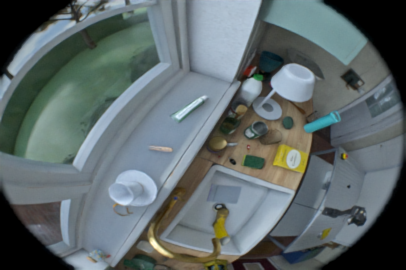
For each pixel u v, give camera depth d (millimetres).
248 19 149
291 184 489
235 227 604
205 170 523
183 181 504
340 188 586
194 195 491
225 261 304
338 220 404
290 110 642
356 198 463
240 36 220
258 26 187
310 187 1048
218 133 583
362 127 746
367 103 647
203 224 620
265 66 700
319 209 553
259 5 86
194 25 222
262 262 612
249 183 726
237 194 700
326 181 1009
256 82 432
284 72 324
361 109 775
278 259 579
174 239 409
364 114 705
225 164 533
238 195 698
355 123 926
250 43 260
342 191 577
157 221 261
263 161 505
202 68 426
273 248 836
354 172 631
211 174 526
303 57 614
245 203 675
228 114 580
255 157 512
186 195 482
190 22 211
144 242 360
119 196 247
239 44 252
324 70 600
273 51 760
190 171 521
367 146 742
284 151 508
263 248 870
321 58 506
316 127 499
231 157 544
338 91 670
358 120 856
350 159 690
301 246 367
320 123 461
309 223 519
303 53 590
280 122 610
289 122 552
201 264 295
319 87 820
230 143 535
